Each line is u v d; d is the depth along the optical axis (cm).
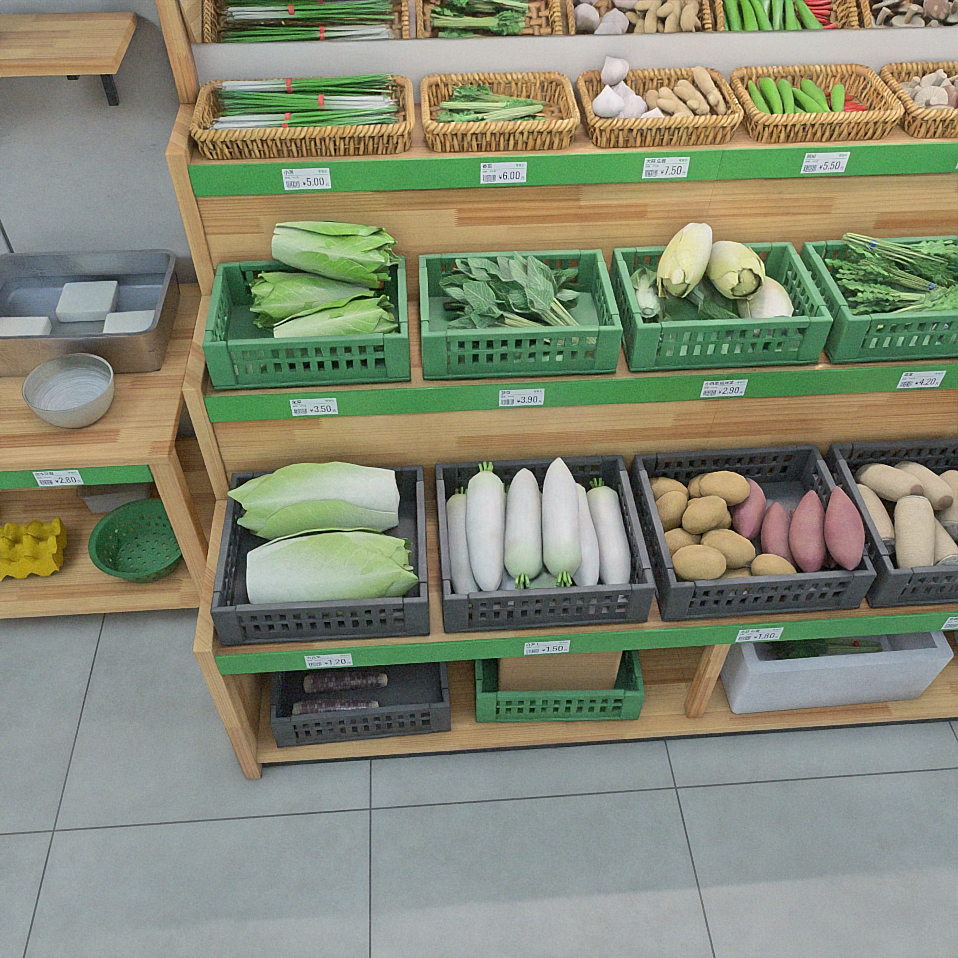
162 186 172.1
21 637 201.6
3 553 187.7
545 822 174.8
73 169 168.2
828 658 172.0
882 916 163.8
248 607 141.3
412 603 142.2
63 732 186.5
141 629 203.2
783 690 176.1
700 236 152.3
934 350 154.9
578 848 171.6
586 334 145.9
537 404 154.0
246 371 151.0
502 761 183.0
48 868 168.4
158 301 166.2
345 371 148.8
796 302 159.6
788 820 175.4
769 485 171.1
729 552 148.5
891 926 162.7
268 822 174.4
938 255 162.5
